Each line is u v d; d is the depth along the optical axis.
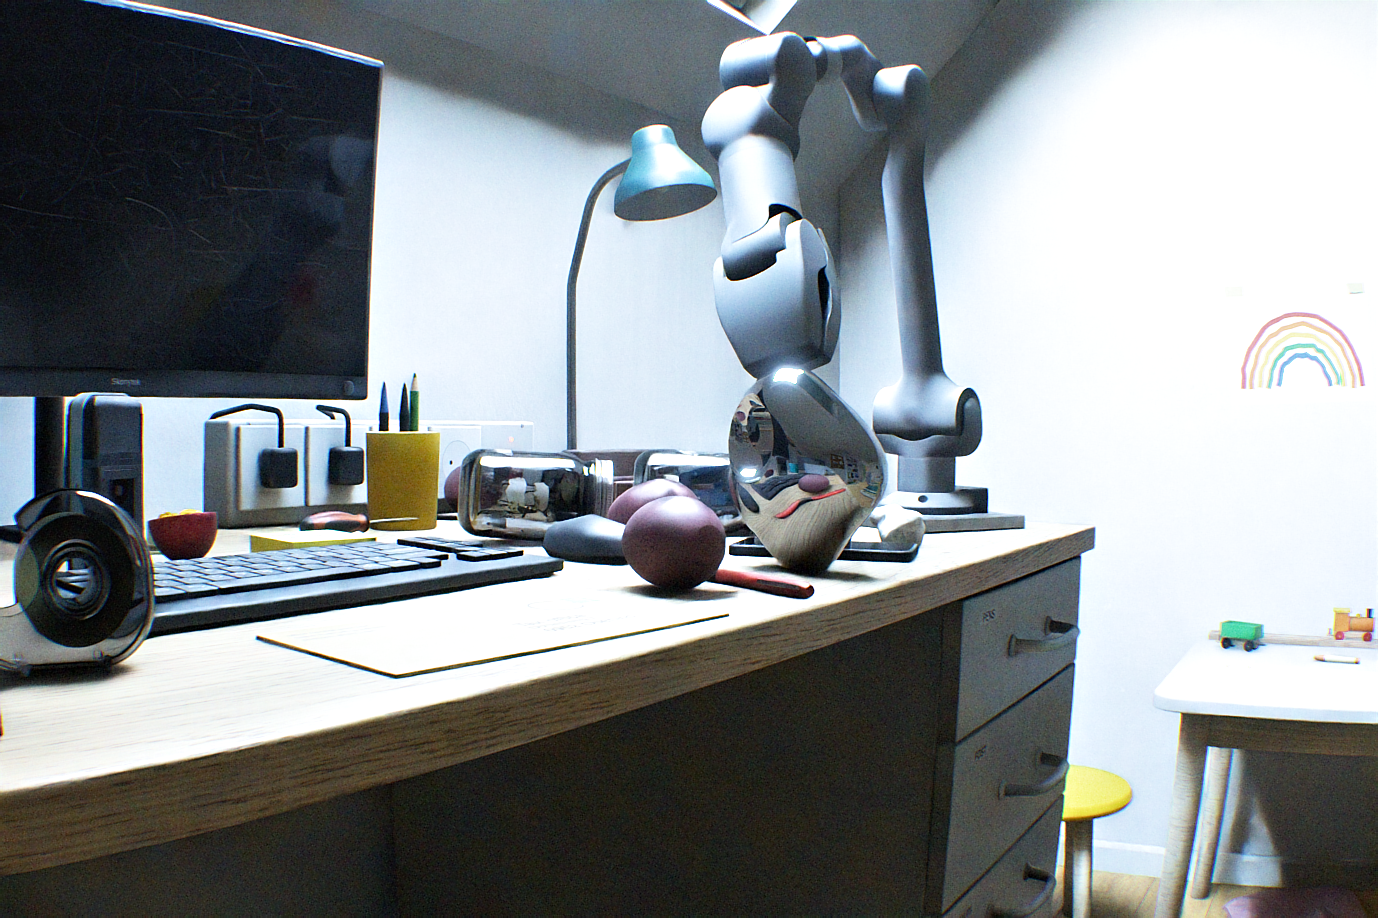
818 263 0.914
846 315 2.372
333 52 0.989
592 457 1.382
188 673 0.447
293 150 0.961
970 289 2.219
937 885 0.954
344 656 0.491
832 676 1.006
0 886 0.909
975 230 2.207
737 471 0.866
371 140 1.038
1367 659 1.584
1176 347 1.993
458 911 1.280
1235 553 1.941
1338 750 1.343
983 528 1.207
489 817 1.242
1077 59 2.062
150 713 0.378
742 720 1.058
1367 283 1.765
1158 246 2.001
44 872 0.961
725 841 1.072
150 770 0.320
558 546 0.897
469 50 1.445
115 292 0.820
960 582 0.898
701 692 1.082
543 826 1.199
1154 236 2.004
